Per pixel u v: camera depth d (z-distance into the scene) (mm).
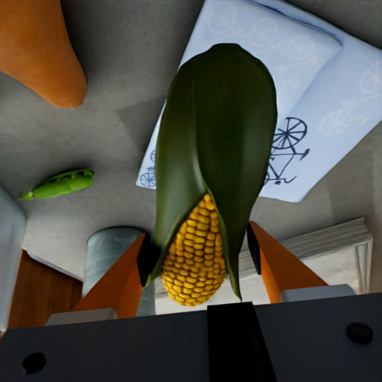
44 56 179
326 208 418
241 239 170
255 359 74
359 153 341
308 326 88
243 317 92
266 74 162
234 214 159
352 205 420
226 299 542
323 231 459
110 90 251
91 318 116
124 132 285
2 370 87
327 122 288
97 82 245
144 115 273
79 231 398
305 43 219
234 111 147
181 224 161
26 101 251
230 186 153
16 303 1232
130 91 254
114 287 140
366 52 236
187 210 156
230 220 159
